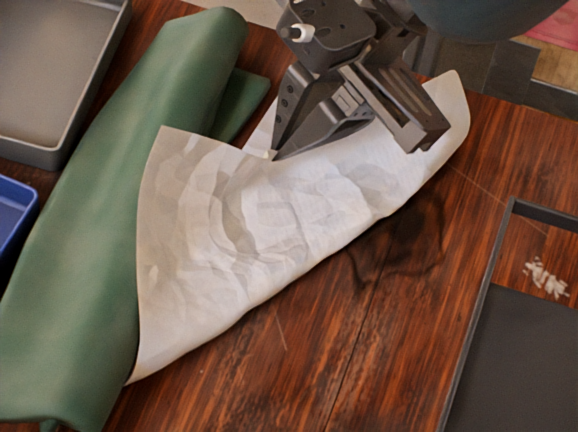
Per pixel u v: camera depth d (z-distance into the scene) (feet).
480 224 3.456
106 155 3.386
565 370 2.254
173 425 3.122
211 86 3.428
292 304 3.302
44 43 3.639
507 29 2.024
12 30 3.653
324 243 3.335
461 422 2.194
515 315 2.300
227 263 3.279
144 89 3.500
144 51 3.659
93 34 3.666
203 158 3.210
